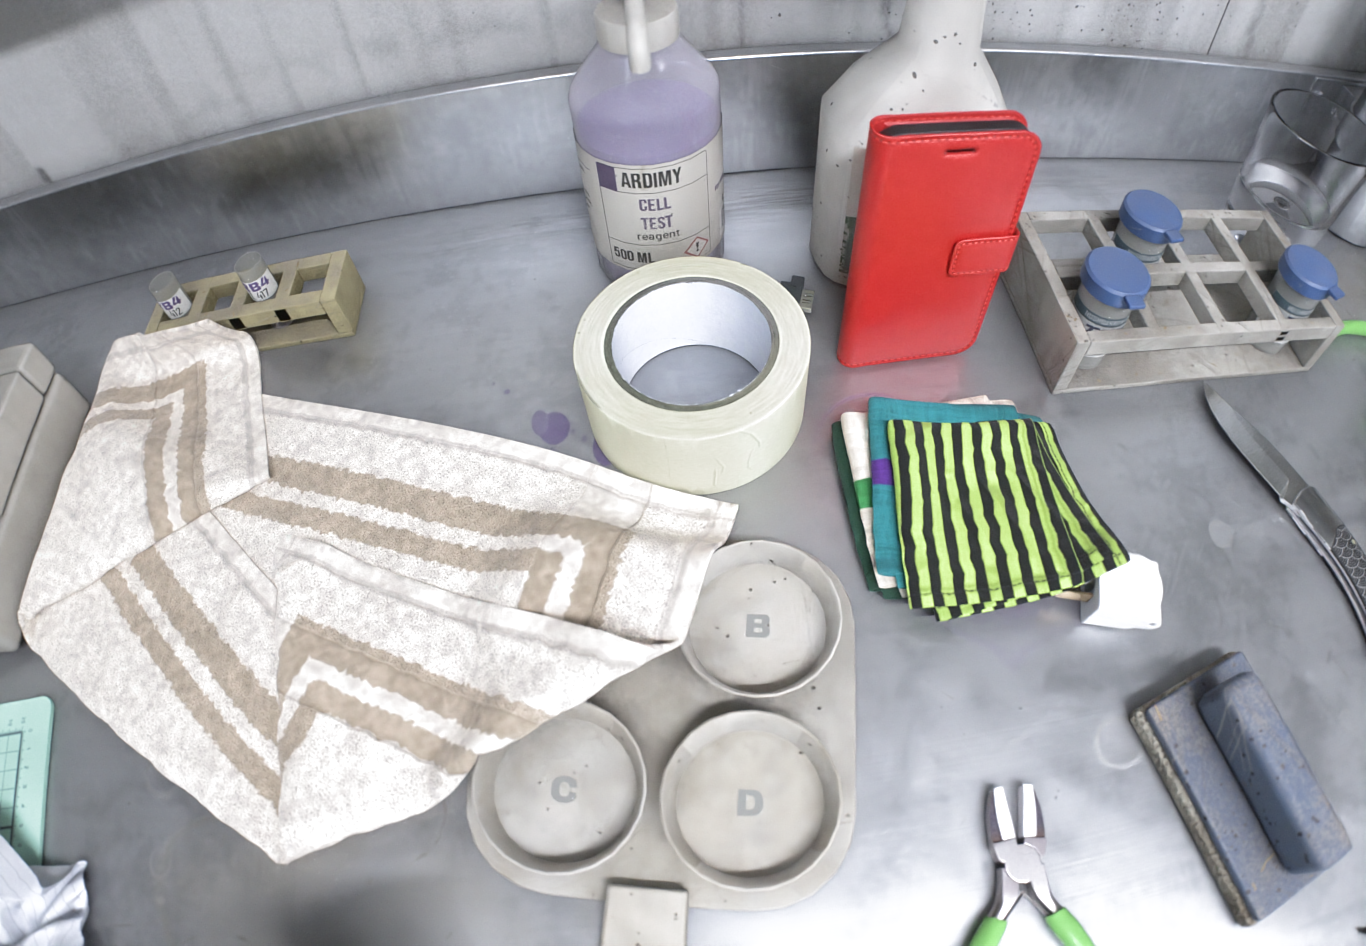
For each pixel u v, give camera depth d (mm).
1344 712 312
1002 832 292
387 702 324
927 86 346
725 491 387
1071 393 413
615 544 347
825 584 343
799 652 338
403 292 466
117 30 354
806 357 365
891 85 350
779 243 476
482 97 437
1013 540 349
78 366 450
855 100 362
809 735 306
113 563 357
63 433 390
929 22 327
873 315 388
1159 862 287
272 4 368
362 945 278
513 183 496
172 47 373
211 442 399
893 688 334
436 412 417
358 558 368
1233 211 431
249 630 347
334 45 400
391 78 427
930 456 363
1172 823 295
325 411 417
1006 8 430
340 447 403
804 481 389
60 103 381
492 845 299
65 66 362
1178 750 295
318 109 435
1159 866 286
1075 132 502
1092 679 331
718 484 379
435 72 430
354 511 382
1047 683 331
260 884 289
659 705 330
